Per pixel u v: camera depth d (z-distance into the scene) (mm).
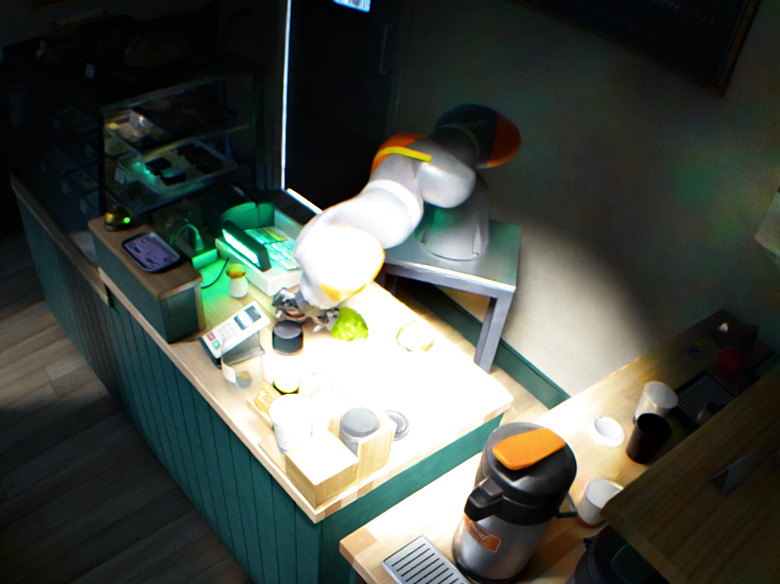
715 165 1616
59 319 2563
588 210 2089
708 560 631
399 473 1423
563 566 1307
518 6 1706
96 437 2459
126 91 1301
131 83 1320
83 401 2545
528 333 2683
